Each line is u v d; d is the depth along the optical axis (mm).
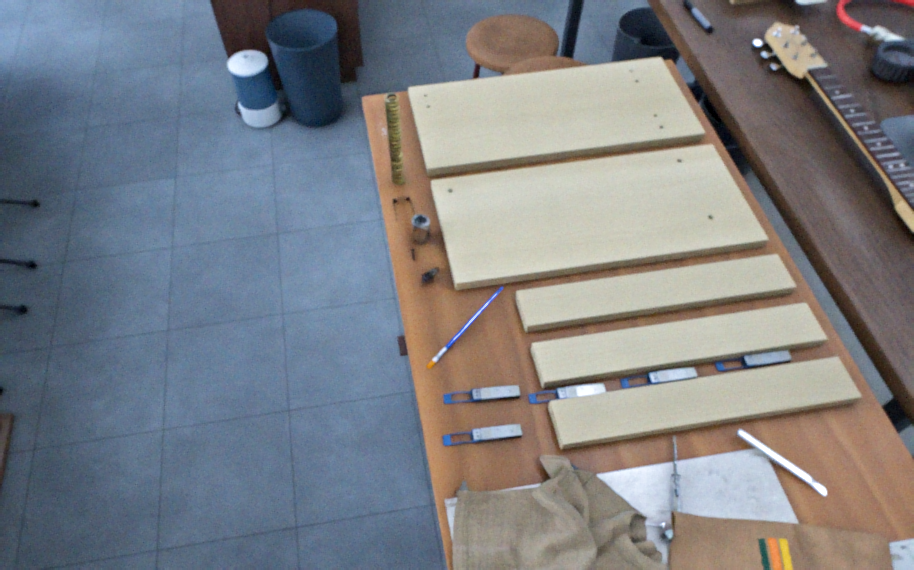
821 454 865
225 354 2000
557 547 782
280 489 1769
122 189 2385
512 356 952
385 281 2139
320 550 1681
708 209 1073
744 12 1397
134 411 1903
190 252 2219
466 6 2964
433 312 996
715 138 1190
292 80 2361
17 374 1976
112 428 1875
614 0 2969
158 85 2701
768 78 1278
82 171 2439
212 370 1971
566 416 879
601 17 2901
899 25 1363
